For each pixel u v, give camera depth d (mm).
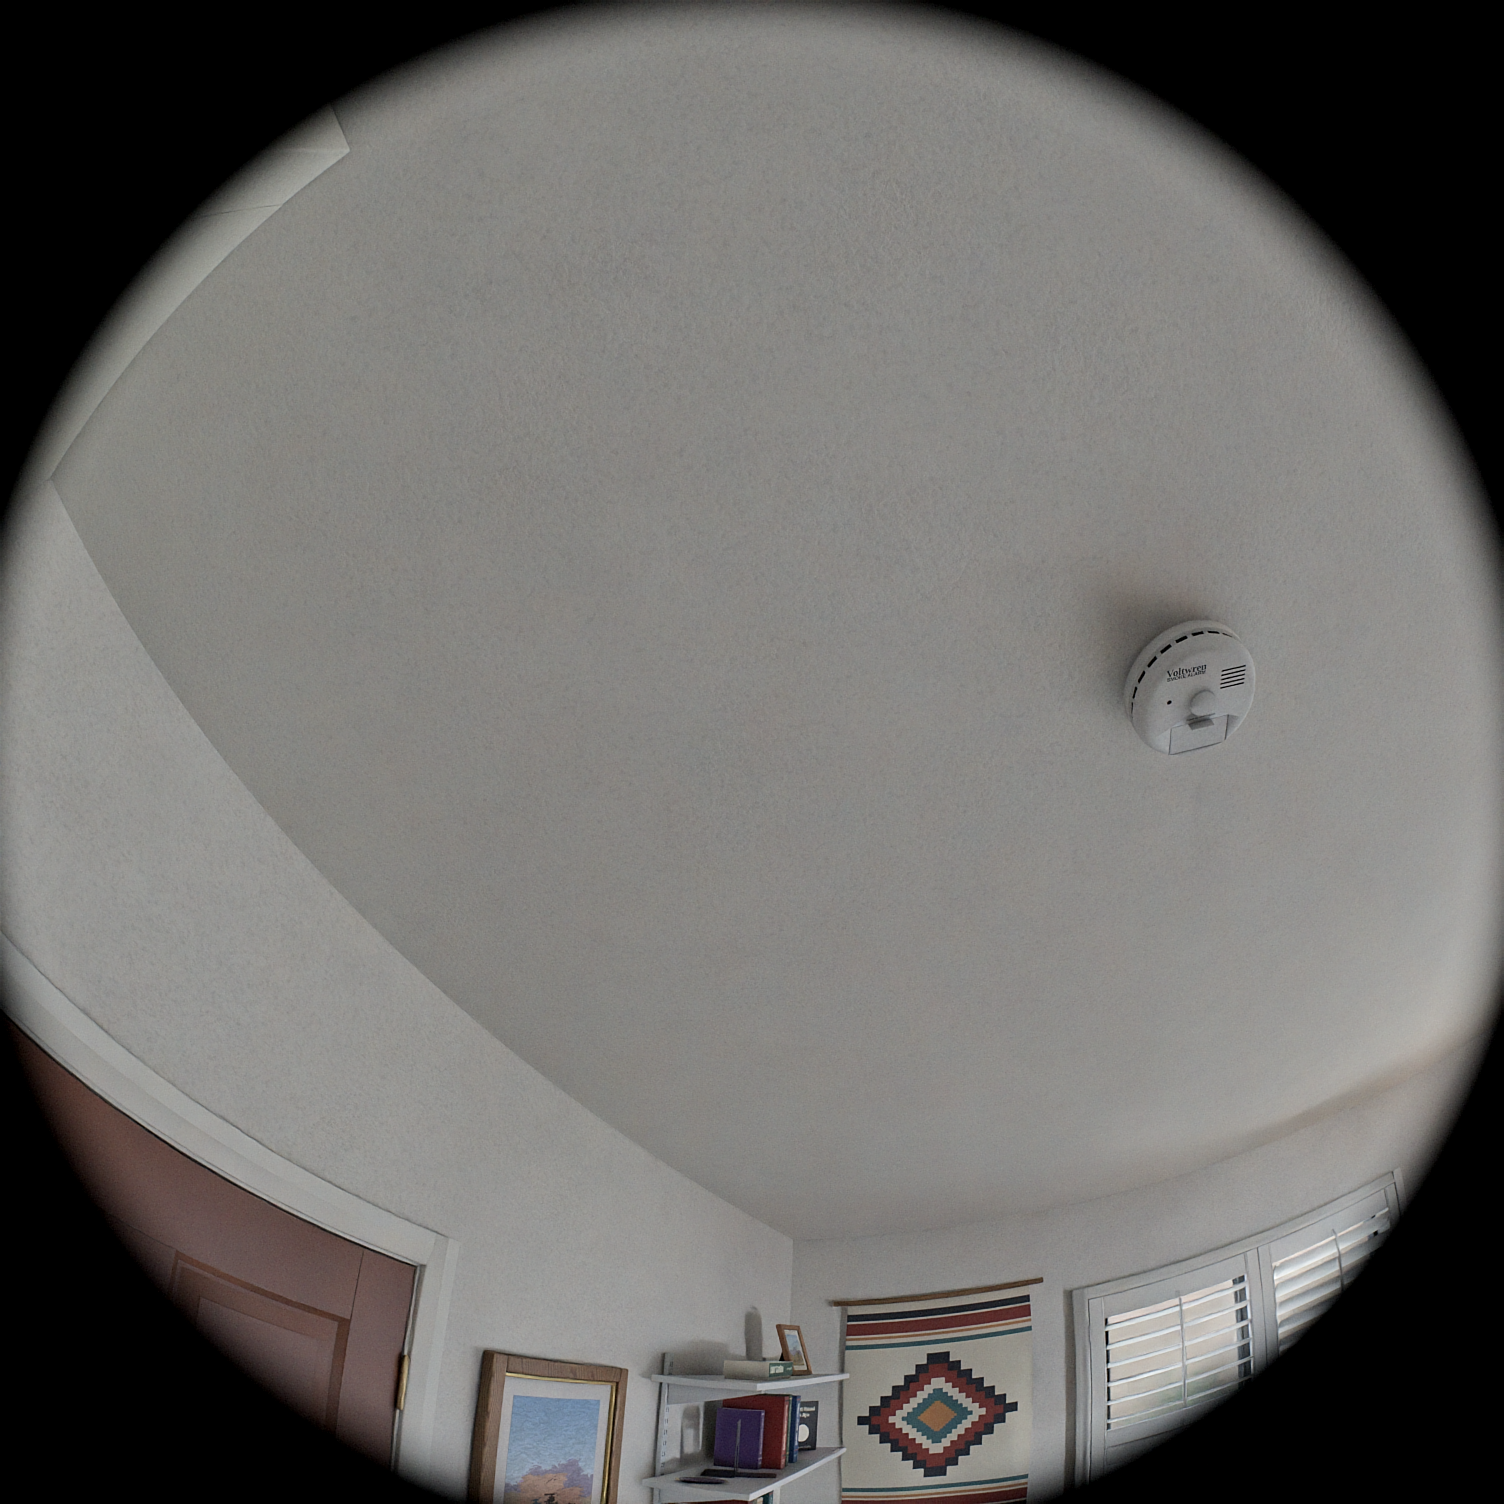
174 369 366
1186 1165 1719
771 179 317
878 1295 1905
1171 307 337
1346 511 407
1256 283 304
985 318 370
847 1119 1222
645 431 442
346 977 800
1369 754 577
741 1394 1058
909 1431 1447
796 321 385
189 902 585
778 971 864
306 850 773
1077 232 316
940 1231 2019
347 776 679
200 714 628
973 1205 1795
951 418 422
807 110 280
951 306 368
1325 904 763
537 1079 1144
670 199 328
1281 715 558
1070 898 750
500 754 646
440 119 269
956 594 513
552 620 547
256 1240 501
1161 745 545
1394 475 370
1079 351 375
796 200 327
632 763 645
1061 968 849
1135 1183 1799
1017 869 718
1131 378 381
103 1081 396
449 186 309
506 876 769
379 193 303
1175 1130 1408
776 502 474
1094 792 639
